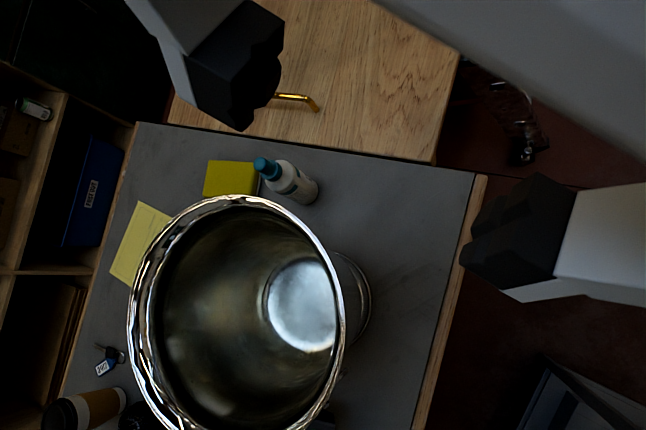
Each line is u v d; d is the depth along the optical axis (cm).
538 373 115.8
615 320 110.3
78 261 184.4
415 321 44.4
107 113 163.1
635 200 5.4
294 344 44.4
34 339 178.3
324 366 38.8
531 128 104.2
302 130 53.5
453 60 46.7
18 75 136.3
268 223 31.2
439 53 47.4
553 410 101.0
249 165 53.3
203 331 36.4
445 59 47.0
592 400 72.6
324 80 53.2
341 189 50.1
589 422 89.8
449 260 43.8
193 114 61.7
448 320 43.1
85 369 63.5
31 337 179.3
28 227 143.9
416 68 48.3
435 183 45.6
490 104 91.1
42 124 147.5
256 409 30.3
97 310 64.2
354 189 49.4
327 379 24.1
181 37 5.5
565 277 5.4
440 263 44.2
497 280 6.7
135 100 170.9
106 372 61.6
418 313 44.4
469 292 126.1
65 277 186.5
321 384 24.7
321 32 54.4
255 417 28.9
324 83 53.1
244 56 5.9
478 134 131.5
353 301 34.6
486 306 123.6
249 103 6.9
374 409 44.9
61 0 133.6
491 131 130.0
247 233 35.2
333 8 54.2
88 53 146.6
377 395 44.9
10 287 143.0
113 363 60.4
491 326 122.3
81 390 63.2
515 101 88.9
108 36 152.4
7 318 189.1
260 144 55.9
